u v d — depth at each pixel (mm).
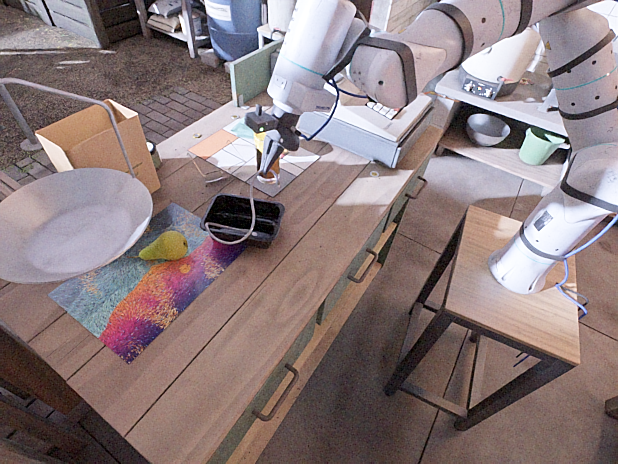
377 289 1846
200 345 679
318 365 1566
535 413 1489
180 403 609
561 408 1509
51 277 581
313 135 678
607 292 1924
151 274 774
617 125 737
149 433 577
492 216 1196
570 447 1412
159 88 3058
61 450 1202
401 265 1959
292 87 625
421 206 2282
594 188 730
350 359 1593
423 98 1146
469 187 2437
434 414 1462
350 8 579
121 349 663
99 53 3427
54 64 3228
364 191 998
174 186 964
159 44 3644
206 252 823
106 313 708
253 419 739
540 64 2492
